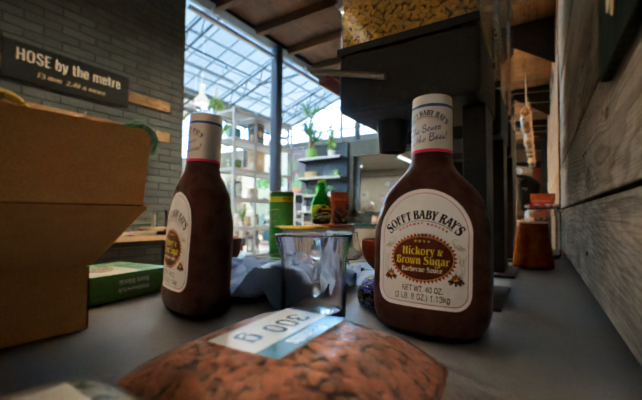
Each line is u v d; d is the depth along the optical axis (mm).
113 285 446
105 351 286
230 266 393
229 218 393
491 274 313
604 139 321
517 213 2932
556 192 1274
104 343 304
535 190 3465
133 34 2929
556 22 1144
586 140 444
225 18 3810
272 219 910
